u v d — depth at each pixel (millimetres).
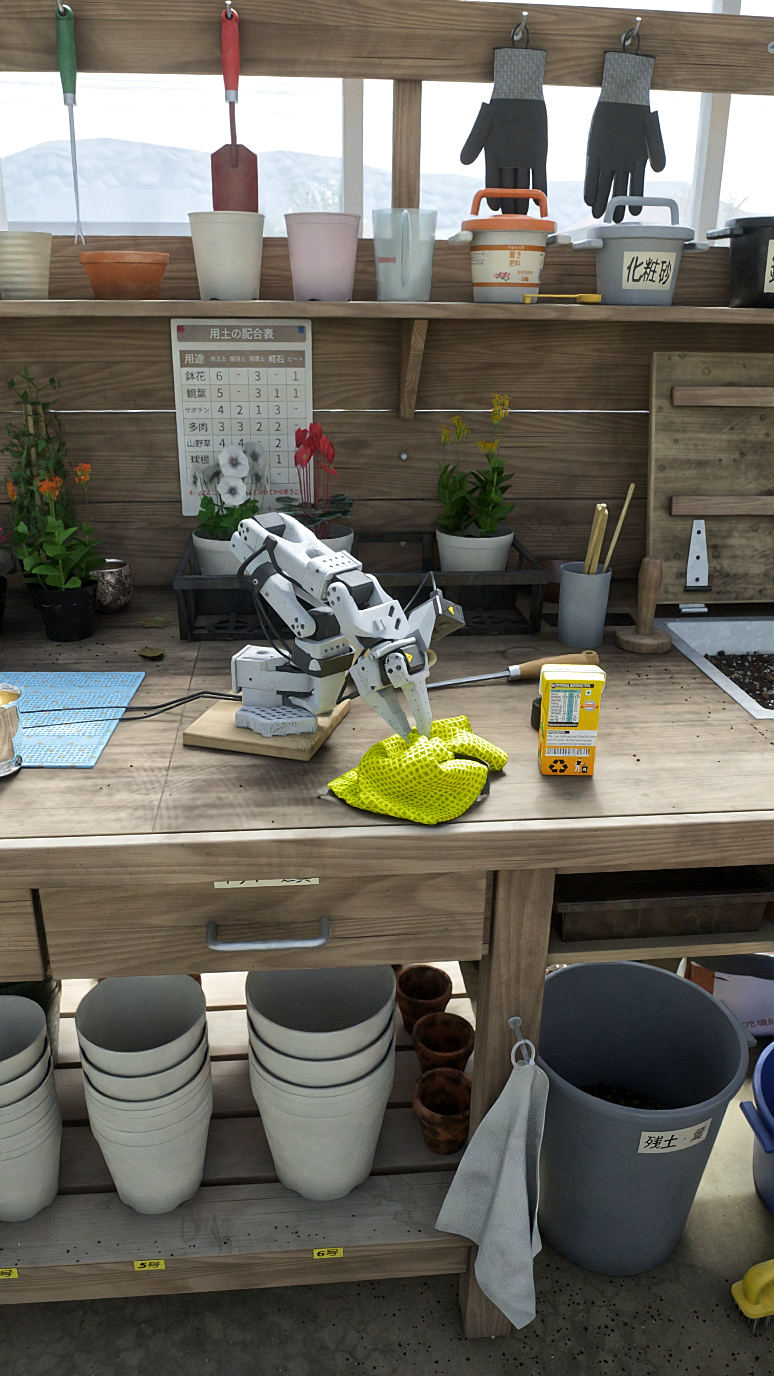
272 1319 1242
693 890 1120
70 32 1253
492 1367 1186
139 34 1291
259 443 1434
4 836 837
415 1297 1273
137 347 1437
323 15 1302
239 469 1384
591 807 897
